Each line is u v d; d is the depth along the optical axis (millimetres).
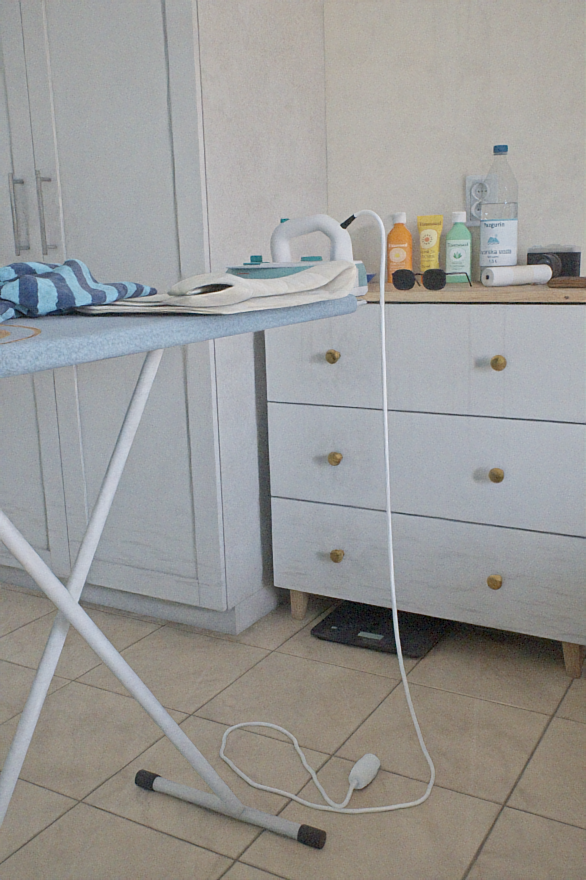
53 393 2327
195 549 2201
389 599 2122
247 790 1610
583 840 1450
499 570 1966
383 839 1467
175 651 2171
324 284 1233
